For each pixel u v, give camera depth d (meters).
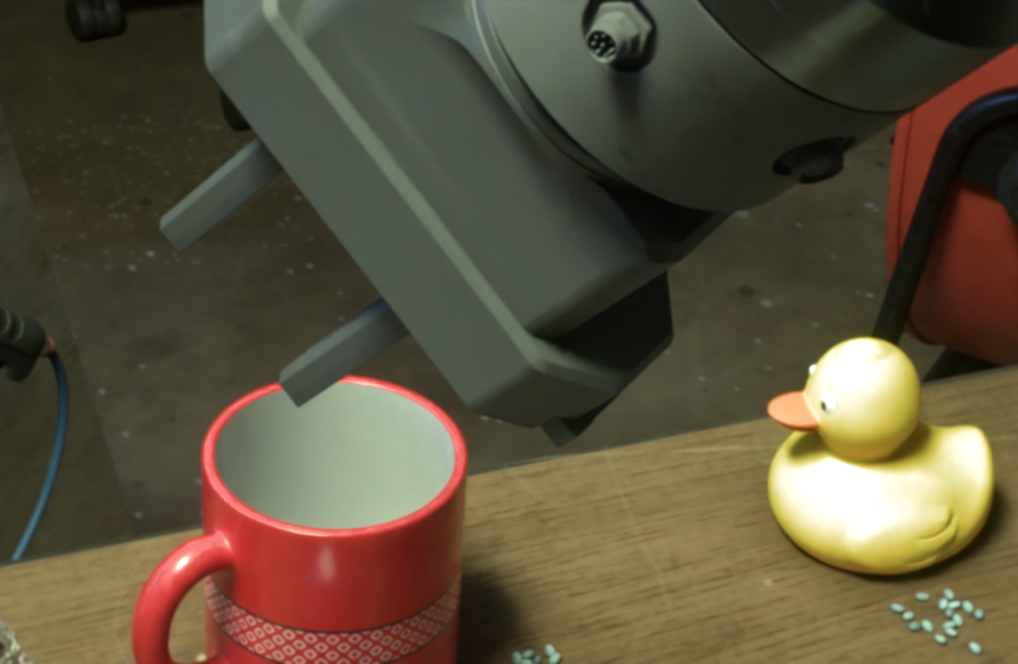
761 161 0.471
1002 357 1.936
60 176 2.452
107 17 2.645
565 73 0.464
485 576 0.891
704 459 0.951
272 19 0.517
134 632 0.775
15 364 1.187
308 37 0.517
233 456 0.813
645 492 0.933
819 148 0.470
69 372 1.272
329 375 0.578
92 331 2.253
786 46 0.442
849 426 0.876
